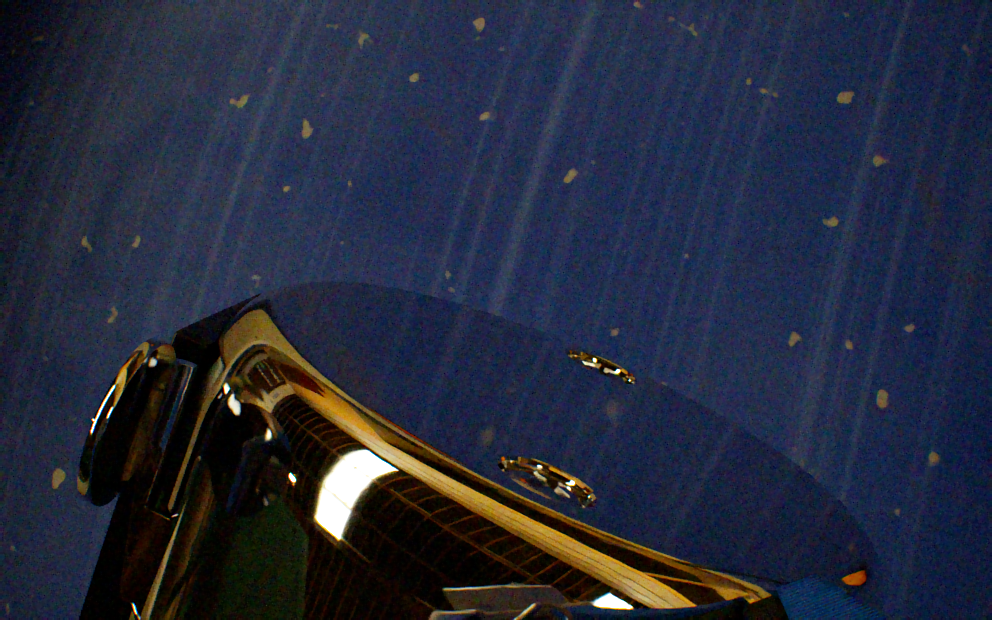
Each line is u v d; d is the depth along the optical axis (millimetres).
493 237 311
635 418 96
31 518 317
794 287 295
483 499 72
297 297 91
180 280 324
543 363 100
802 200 299
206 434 81
